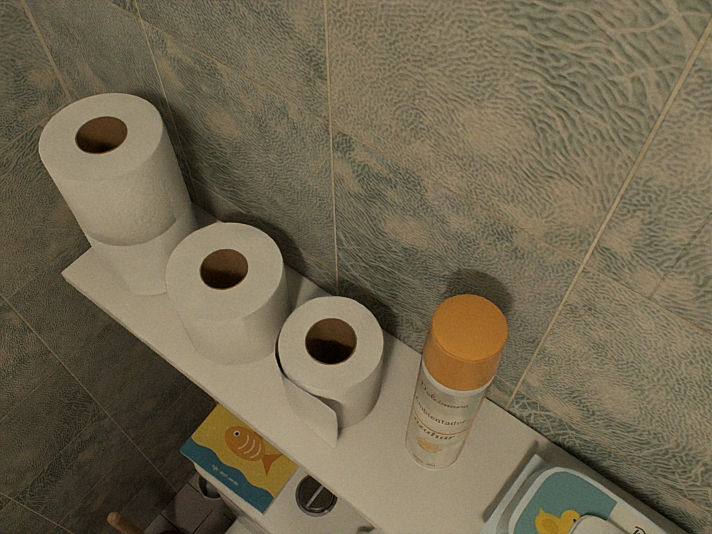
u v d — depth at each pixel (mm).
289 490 964
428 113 411
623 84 311
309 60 450
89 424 1213
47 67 749
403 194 490
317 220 608
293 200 610
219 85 550
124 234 607
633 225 368
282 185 603
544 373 540
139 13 553
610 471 585
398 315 638
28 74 734
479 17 337
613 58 305
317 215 601
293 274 717
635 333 432
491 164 407
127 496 1503
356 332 572
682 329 401
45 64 745
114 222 591
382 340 568
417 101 410
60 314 988
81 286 712
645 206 353
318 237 631
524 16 319
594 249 401
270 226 684
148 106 593
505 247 456
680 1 268
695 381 427
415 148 443
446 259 514
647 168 335
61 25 667
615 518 530
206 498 1607
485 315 420
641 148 329
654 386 458
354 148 489
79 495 1320
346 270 642
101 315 1071
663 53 288
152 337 677
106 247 635
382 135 456
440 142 423
